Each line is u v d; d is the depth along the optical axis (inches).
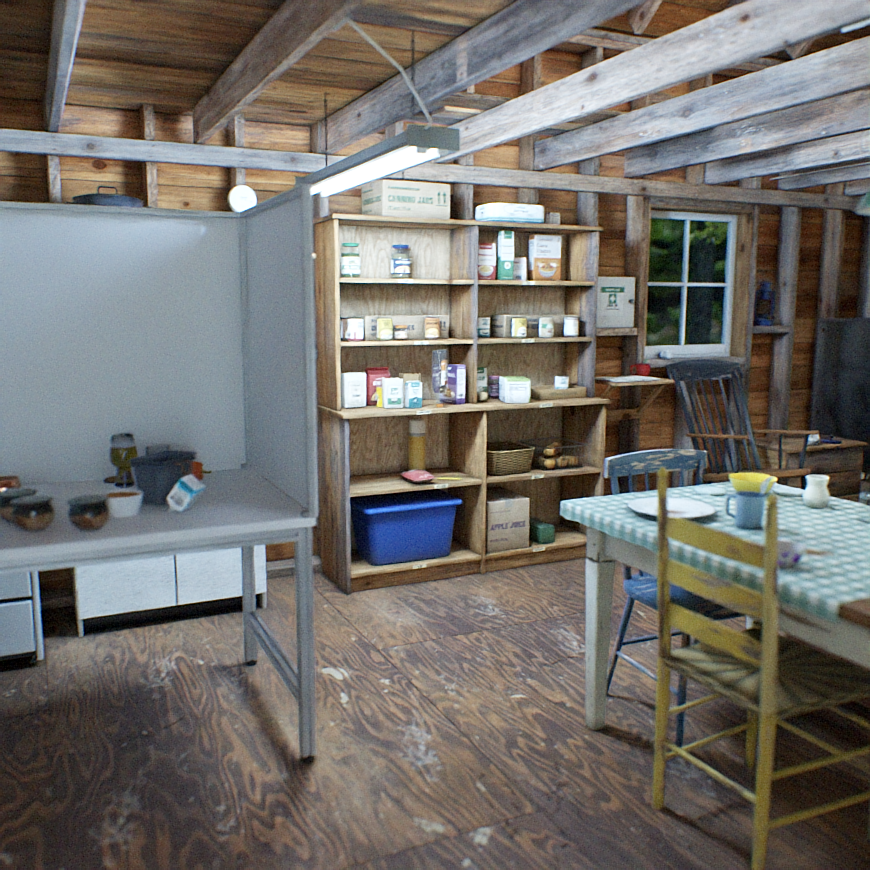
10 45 115.17
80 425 116.45
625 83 117.62
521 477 174.40
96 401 116.89
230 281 122.21
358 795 95.37
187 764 101.72
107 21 105.33
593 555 106.69
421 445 174.12
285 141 165.80
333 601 157.55
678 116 142.48
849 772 100.27
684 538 84.64
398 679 124.85
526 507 177.12
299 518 97.03
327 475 167.43
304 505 101.91
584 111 126.55
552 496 196.90
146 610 146.49
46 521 91.26
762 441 214.43
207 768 100.85
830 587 76.17
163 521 95.58
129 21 105.31
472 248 168.25
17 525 90.67
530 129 139.97
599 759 103.02
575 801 94.31
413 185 160.33
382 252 170.91
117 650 135.09
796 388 234.59
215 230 120.36
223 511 100.23
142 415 119.68
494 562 175.32
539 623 146.88
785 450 202.99
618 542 103.24
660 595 89.25
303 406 99.69
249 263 120.26
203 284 120.69
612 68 119.96
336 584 166.59
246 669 128.17
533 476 175.61
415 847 86.38
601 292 196.44
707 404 205.35
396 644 137.71
